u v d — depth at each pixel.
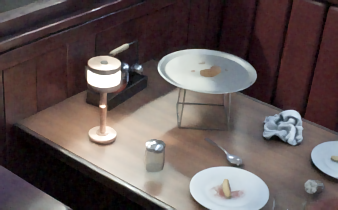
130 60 2.606
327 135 2.293
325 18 2.735
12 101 2.174
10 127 2.209
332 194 1.994
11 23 2.092
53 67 2.272
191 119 2.322
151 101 2.413
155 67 2.655
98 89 2.043
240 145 2.198
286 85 2.910
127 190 1.957
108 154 2.098
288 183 2.029
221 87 2.170
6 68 2.092
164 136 2.214
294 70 2.866
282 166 2.108
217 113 2.371
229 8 2.983
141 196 1.928
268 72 2.949
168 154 2.122
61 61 2.294
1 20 2.068
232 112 2.385
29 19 2.148
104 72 2.014
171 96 2.456
